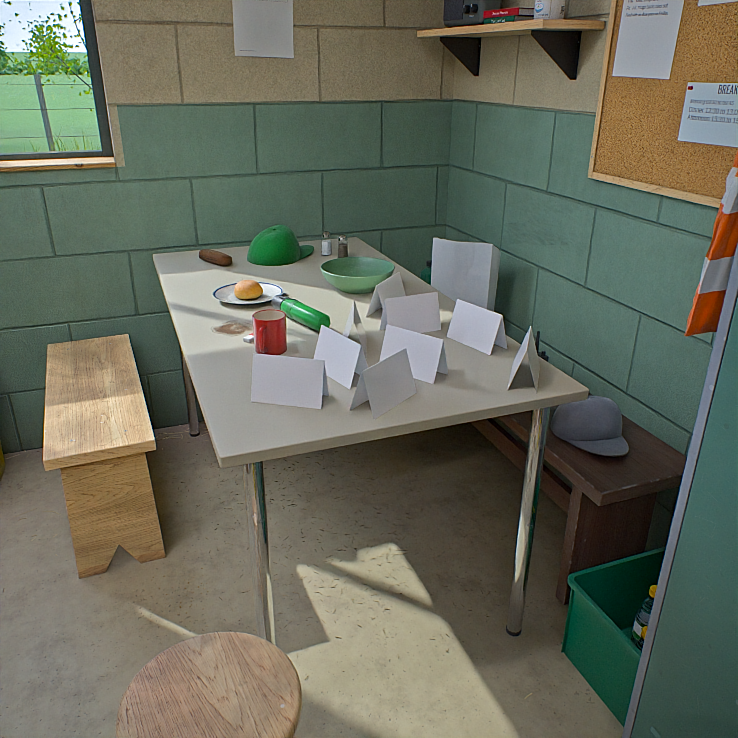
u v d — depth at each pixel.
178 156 2.408
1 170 2.223
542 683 1.650
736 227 1.068
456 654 1.730
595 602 1.716
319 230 2.702
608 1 1.818
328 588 1.945
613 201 1.910
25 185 2.275
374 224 2.775
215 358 1.606
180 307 1.939
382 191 2.731
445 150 2.758
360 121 2.589
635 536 1.879
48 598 1.906
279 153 2.529
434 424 1.345
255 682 1.116
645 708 1.343
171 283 2.150
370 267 2.177
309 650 1.740
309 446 1.261
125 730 1.033
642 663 1.331
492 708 1.585
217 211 2.531
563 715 1.569
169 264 2.352
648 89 1.708
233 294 2.034
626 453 1.741
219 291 2.027
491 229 2.549
